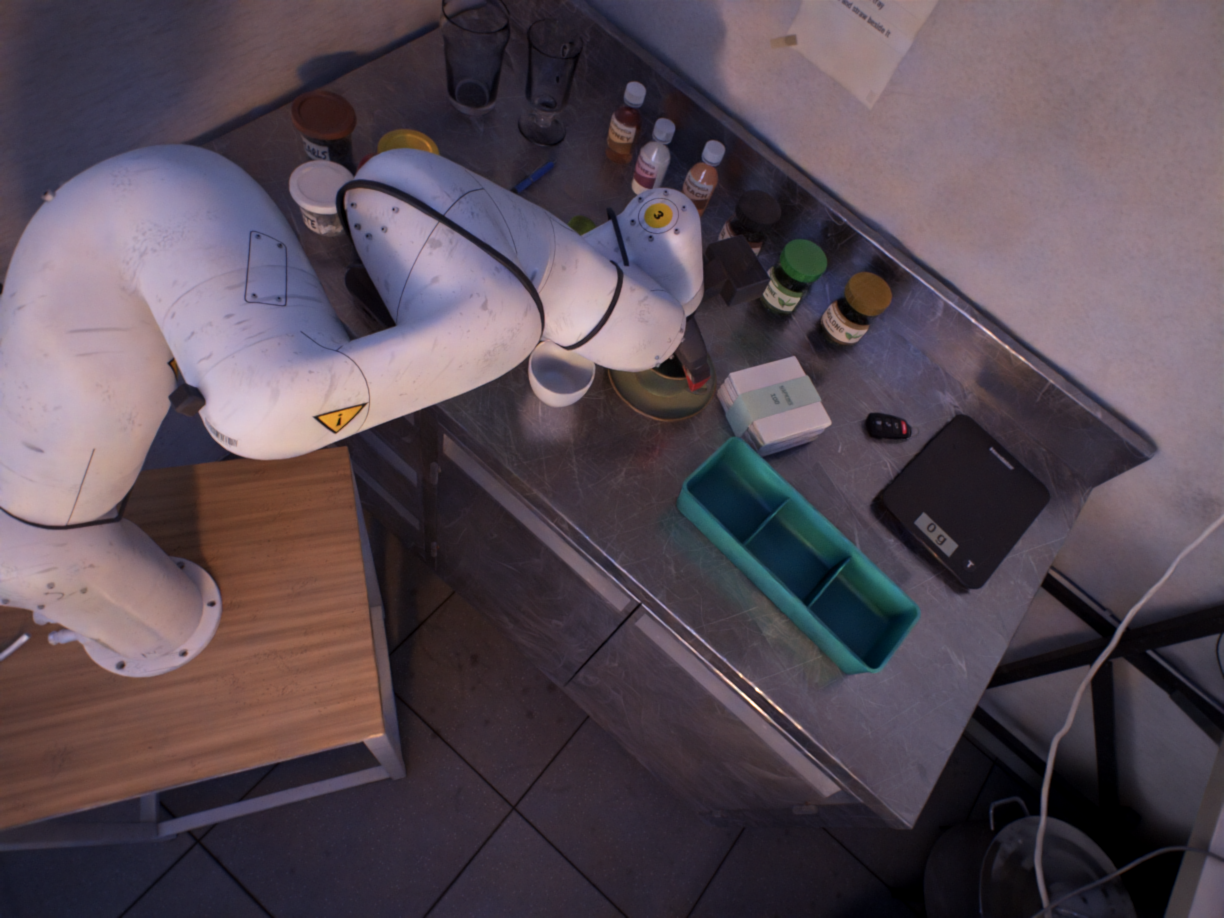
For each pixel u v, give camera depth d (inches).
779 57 40.38
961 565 38.44
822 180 43.48
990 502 40.53
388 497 55.04
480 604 57.52
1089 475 43.17
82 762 29.08
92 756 29.22
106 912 52.07
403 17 45.72
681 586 35.24
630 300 23.52
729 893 61.29
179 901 53.15
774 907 61.64
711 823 55.92
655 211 27.01
